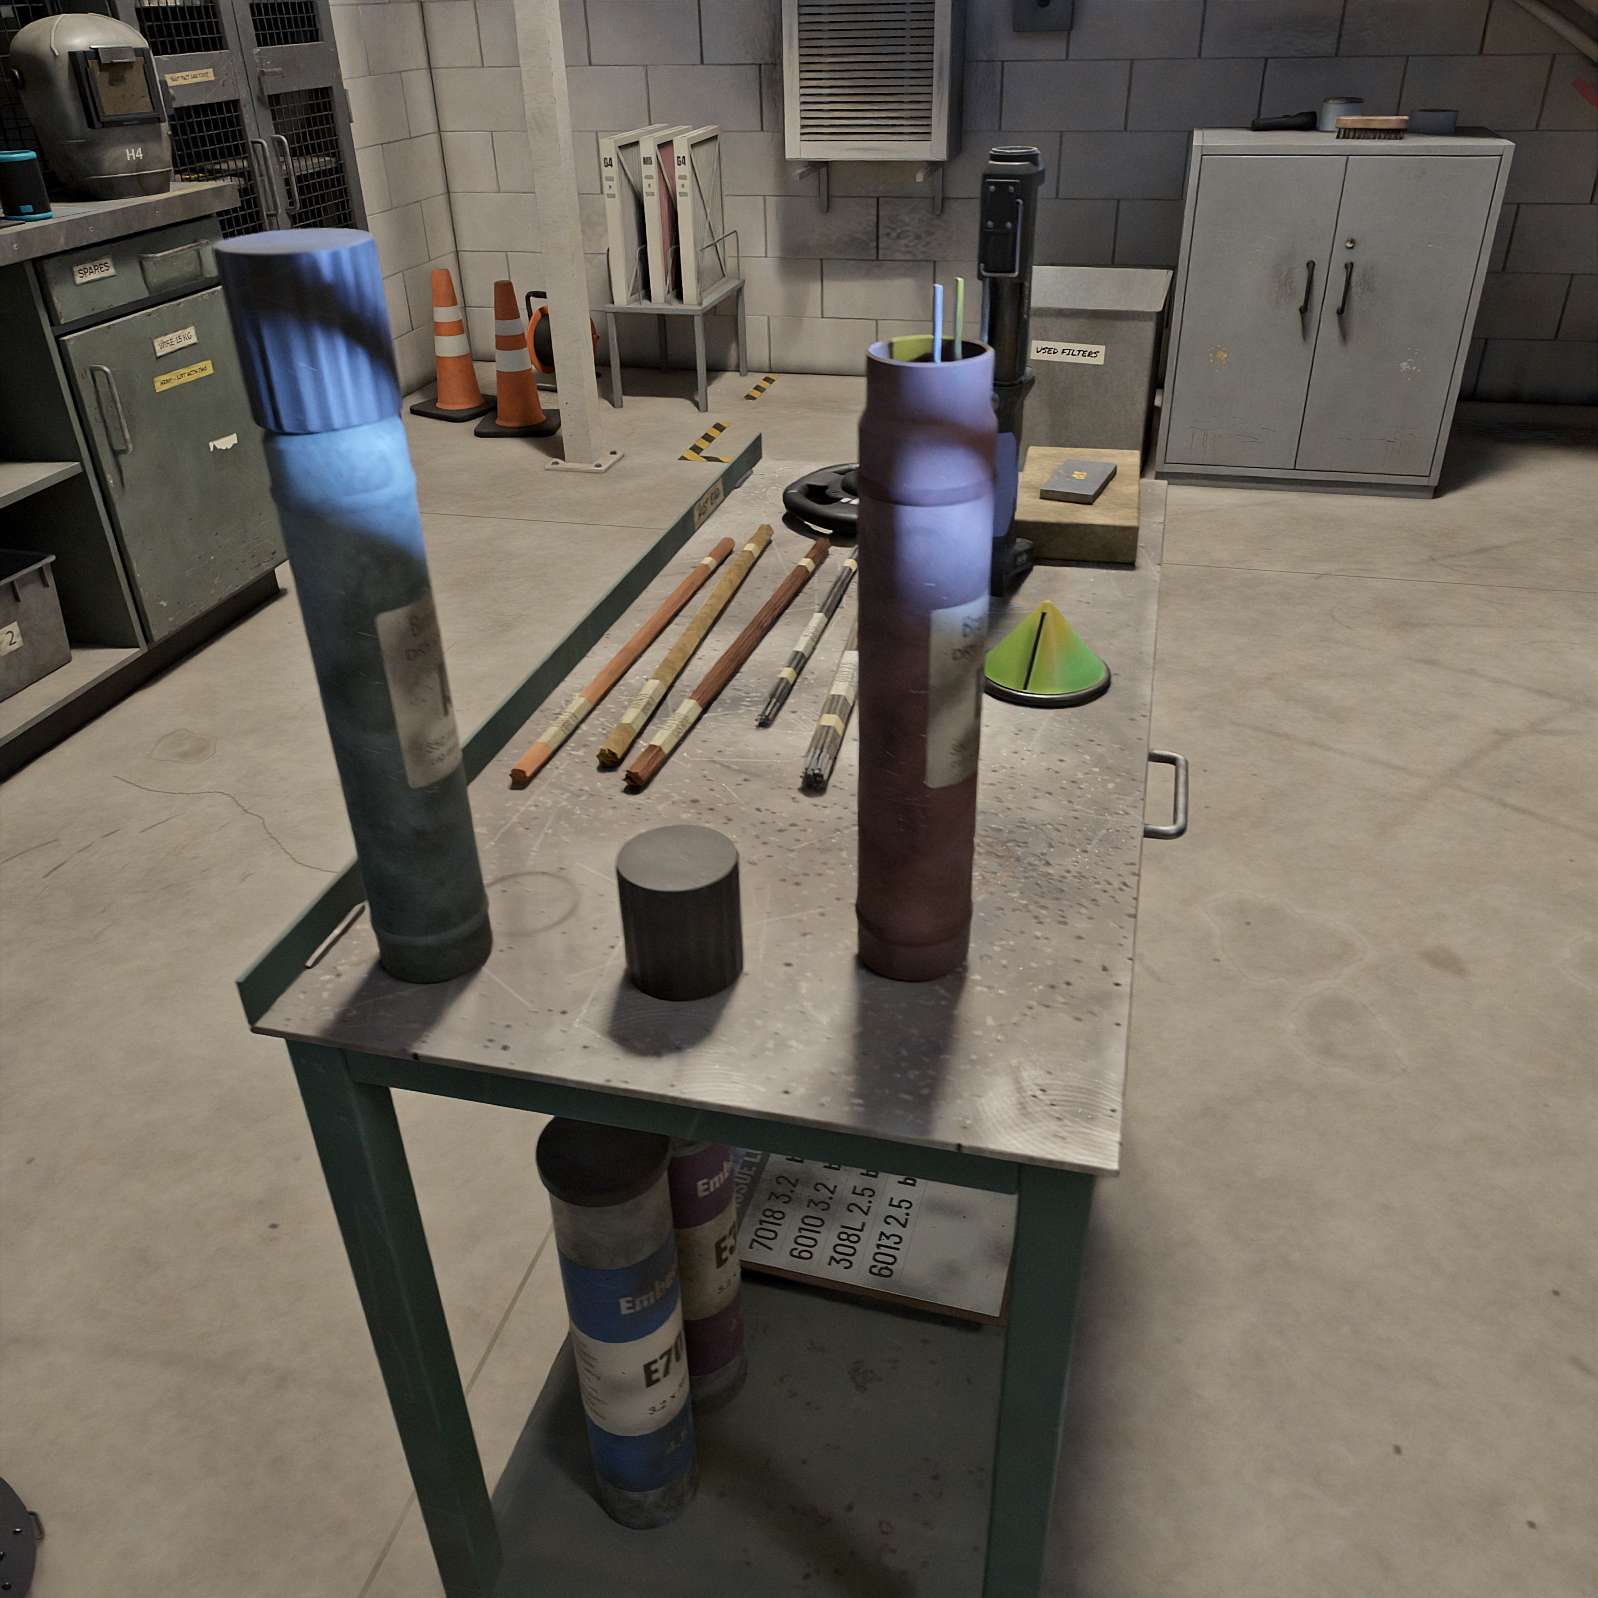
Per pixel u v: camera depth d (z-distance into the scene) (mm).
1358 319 3526
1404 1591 1232
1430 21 4033
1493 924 2078
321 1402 1422
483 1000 727
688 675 1060
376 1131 768
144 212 2625
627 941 720
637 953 715
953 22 4109
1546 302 4331
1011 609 1155
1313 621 3048
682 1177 989
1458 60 4065
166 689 2888
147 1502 1332
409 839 688
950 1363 1170
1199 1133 1720
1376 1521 1287
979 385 574
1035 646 1009
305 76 3388
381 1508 1322
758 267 4888
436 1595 1249
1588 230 4204
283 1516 1317
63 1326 1511
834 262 4813
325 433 583
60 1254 1598
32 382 2549
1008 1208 1264
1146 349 3686
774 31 4482
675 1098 661
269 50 3245
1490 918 2091
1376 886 2170
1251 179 3423
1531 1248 1555
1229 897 2154
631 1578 1019
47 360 2516
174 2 2987
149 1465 1366
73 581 2772
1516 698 2709
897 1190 1286
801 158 4402
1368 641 2952
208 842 2364
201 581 2950
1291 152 3371
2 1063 1886
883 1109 650
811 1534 1045
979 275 1055
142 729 2733
